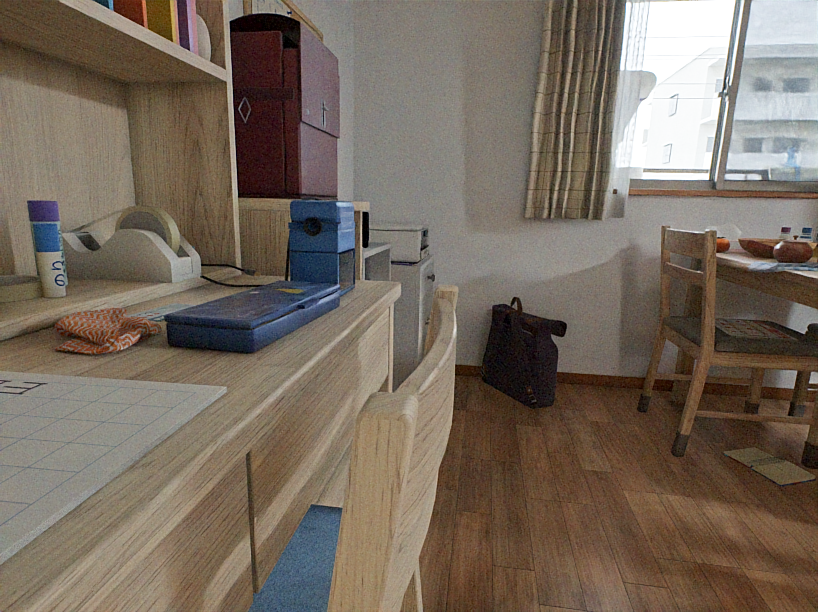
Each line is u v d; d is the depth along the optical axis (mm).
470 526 1367
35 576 181
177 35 720
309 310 566
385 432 234
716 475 1665
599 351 2449
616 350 2435
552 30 2103
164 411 315
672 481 1621
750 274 1728
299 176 1000
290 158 994
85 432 284
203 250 910
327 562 590
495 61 2249
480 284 2470
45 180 724
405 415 233
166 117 869
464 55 2264
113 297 608
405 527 292
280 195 1014
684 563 1245
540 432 1951
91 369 400
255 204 923
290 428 430
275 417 361
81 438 277
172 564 269
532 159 2185
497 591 1138
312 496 501
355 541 249
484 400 2258
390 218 2471
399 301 1994
